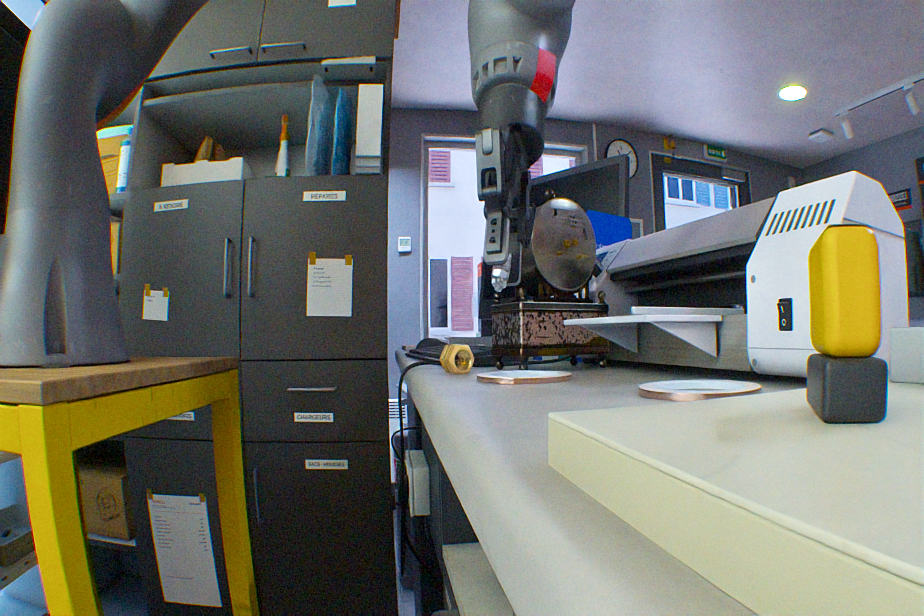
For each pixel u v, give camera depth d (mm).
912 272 2548
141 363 510
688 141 3590
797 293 382
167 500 1205
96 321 453
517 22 511
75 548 277
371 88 1299
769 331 419
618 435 149
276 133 1623
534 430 273
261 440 1272
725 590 86
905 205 2701
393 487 3133
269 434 1277
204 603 1223
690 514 101
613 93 2920
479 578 627
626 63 2532
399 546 2114
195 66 1215
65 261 417
